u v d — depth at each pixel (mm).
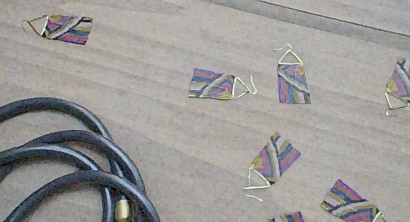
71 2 444
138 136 394
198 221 369
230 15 453
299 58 439
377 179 395
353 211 379
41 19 433
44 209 363
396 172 399
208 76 421
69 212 364
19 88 403
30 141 372
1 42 420
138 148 389
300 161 396
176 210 371
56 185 351
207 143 396
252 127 406
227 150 395
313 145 403
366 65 441
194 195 377
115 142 390
